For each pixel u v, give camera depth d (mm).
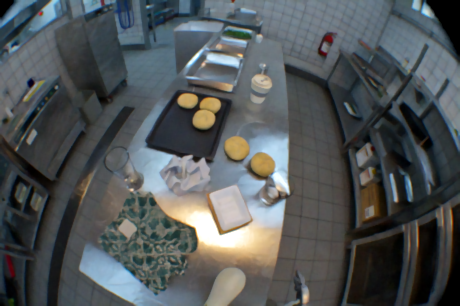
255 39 1165
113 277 357
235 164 587
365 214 1155
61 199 1213
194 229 433
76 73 1439
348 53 1831
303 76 2589
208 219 488
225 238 463
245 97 772
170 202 502
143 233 391
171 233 405
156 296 352
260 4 1694
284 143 653
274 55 1091
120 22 2108
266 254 444
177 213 488
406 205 753
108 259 384
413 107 899
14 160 845
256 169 550
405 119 753
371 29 1224
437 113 507
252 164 559
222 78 836
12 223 736
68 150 1356
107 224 439
